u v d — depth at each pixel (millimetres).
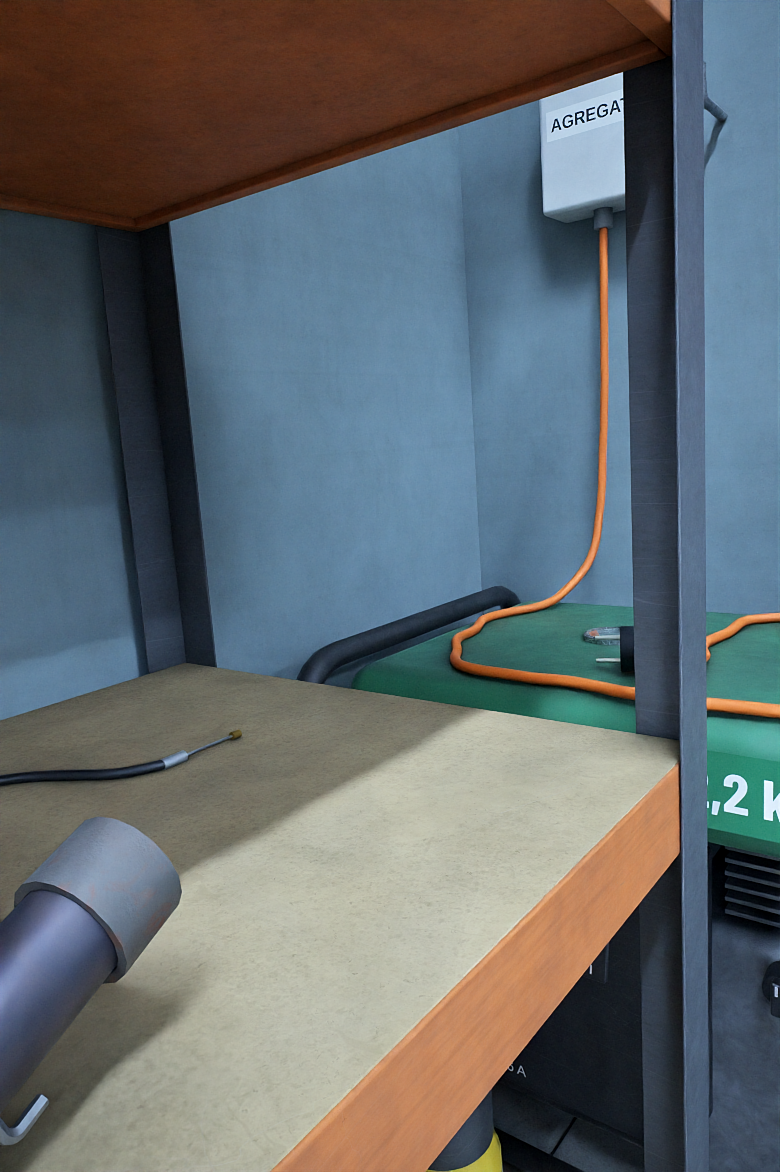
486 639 820
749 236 884
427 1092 263
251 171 562
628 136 436
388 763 470
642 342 450
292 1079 240
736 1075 682
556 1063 668
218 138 499
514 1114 881
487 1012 291
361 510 945
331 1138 227
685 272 405
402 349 991
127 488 678
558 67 433
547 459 1066
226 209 771
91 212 625
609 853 371
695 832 460
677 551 459
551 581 1093
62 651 662
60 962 216
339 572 920
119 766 494
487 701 674
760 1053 667
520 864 350
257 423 814
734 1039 678
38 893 231
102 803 442
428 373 1035
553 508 1073
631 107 433
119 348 666
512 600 1045
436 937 303
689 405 419
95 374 673
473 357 1104
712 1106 662
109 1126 228
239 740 524
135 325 677
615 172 898
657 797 417
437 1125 269
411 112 480
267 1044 255
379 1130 244
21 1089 244
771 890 661
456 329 1079
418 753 481
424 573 1049
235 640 805
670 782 431
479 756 470
